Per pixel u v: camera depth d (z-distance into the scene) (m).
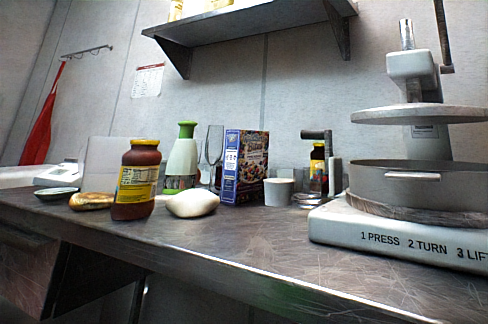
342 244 0.450
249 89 1.350
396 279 0.354
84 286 0.629
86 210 0.652
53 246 0.613
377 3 1.166
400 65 0.618
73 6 2.682
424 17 1.056
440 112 0.476
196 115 1.465
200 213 0.616
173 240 0.475
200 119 1.443
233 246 0.453
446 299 0.313
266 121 1.250
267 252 0.431
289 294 0.344
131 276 0.717
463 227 0.404
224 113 1.379
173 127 1.521
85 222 0.572
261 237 0.498
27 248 0.599
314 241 0.474
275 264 0.390
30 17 2.725
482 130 0.865
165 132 1.539
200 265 0.415
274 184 0.748
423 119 0.560
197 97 1.501
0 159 2.414
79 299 0.619
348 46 1.168
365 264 0.395
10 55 2.561
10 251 0.687
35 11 2.765
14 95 2.547
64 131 2.058
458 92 0.928
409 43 0.657
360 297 0.312
